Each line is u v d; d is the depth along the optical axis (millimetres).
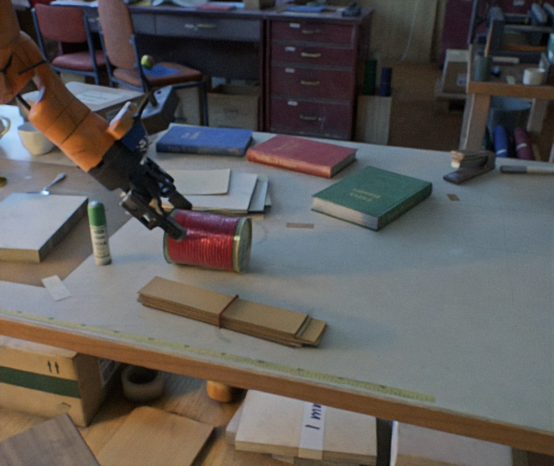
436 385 703
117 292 873
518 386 703
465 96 4444
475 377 717
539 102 3114
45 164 1332
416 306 850
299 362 737
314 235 1042
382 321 816
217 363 735
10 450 694
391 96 3661
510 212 1137
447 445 1143
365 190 1146
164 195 945
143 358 766
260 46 3641
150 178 896
